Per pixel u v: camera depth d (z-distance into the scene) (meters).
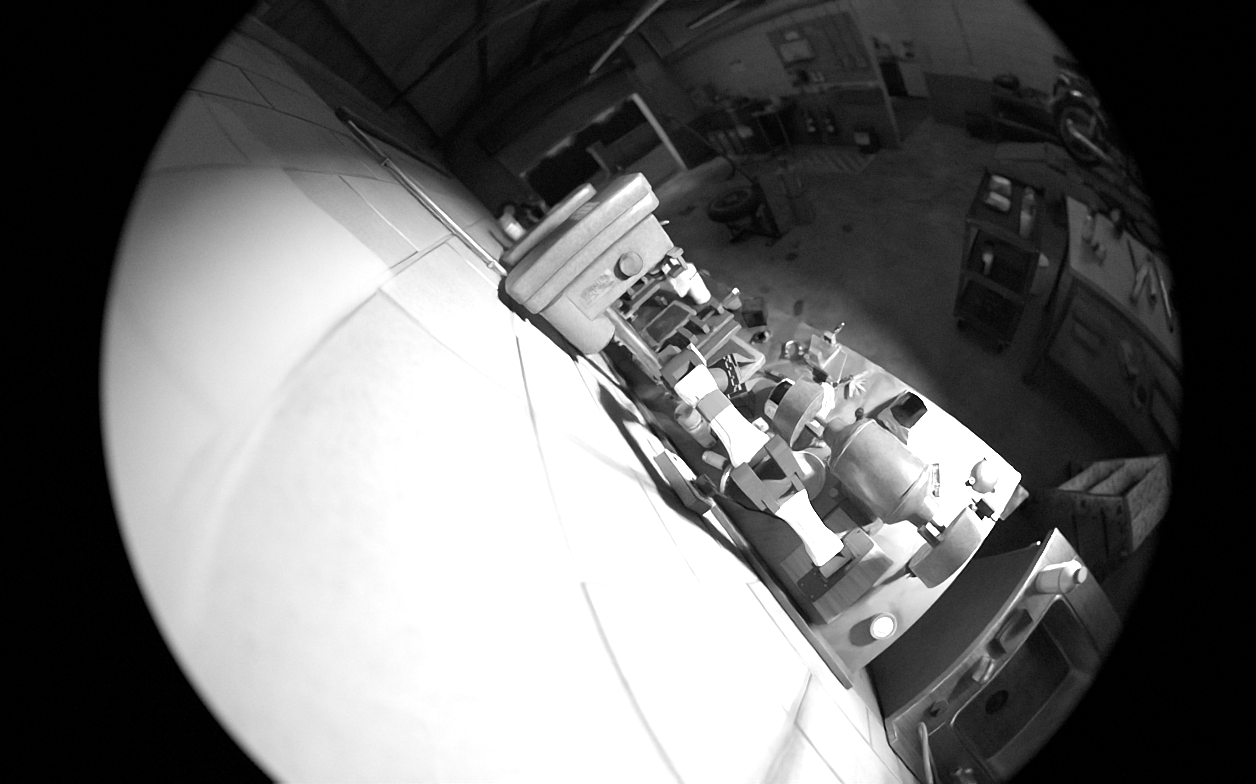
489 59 1.915
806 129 3.326
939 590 0.362
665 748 0.092
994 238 0.858
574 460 0.347
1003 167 1.189
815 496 0.665
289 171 0.131
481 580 0.127
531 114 3.531
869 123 2.299
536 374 0.467
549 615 0.142
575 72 3.327
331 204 0.201
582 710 0.094
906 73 2.397
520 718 0.071
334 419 0.110
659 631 0.201
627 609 0.200
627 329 0.805
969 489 0.429
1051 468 0.541
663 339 1.331
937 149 1.932
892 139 2.291
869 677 0.505
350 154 0.325
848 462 0.487
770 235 2.754
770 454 0.413
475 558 0.136
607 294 0.694
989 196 0.695
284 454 0.070
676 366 0.541
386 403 0.157
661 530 0.388
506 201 3.355
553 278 0.603
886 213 2.041
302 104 0.176
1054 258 0.719
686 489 0.598
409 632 0.072
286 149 0.127
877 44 2.446
